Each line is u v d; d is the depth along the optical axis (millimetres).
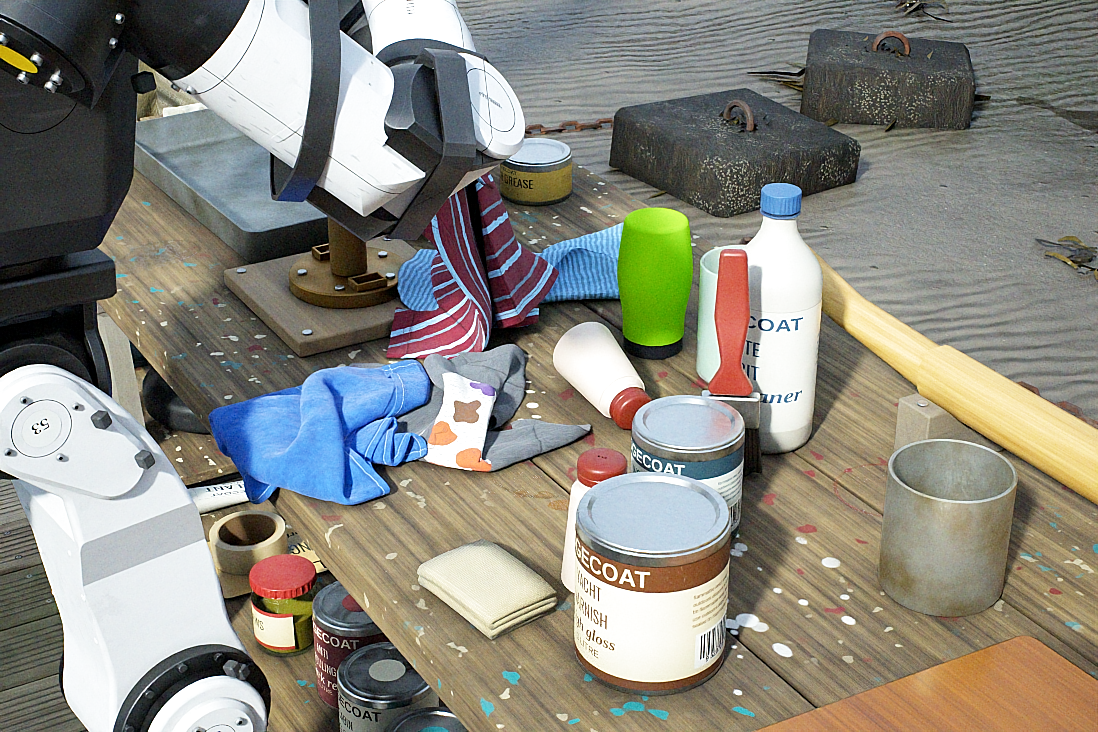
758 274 1528
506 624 1353
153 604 1498
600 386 1635
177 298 1887
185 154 2253
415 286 1844
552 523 1498
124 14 1060
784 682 1308
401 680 1978
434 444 1578
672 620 1263
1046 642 1351
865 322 1641
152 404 2984
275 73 1110
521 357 1747
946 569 1359
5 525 2992
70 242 1292
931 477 1429
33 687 2605
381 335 1801
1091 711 1256
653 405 1472
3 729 2521
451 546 1467
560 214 2092
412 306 1819
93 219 1283
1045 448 1464
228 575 2363
